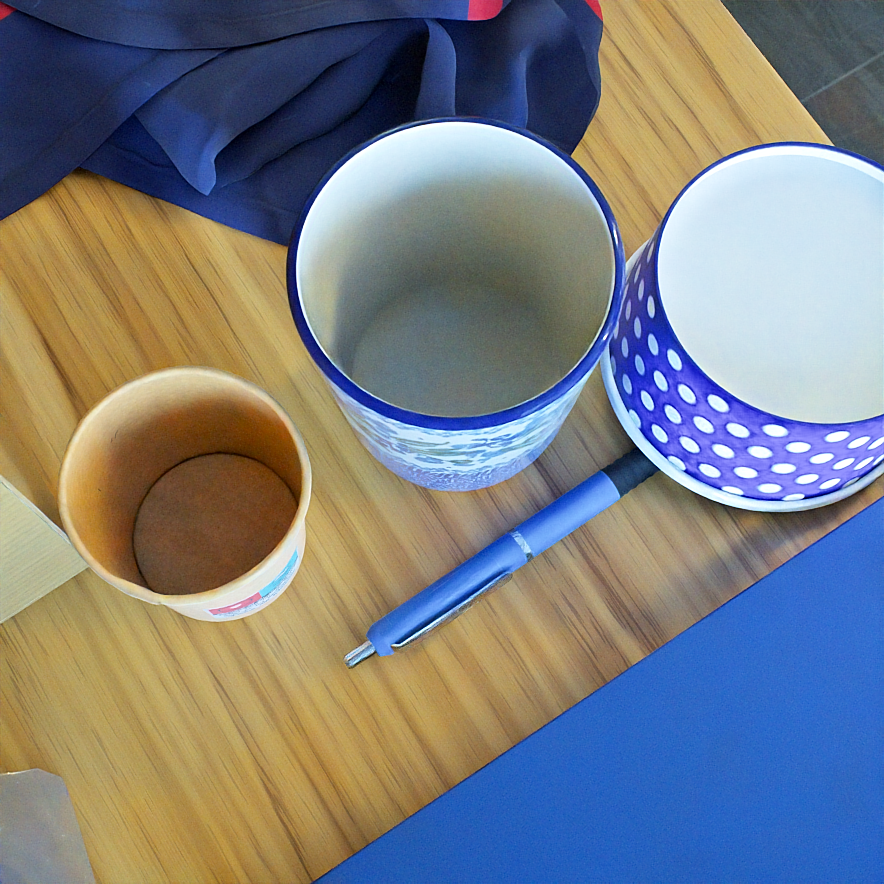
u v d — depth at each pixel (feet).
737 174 1.380
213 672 1.416
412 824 1.323
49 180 1.542
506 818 1.323
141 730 1.402
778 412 1.302
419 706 1.405
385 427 1.202
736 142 1.558
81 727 1.403
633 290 1.386
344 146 1.557
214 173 1.508
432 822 1.323
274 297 1.517
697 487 1.414
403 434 1.200
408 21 1.513
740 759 1.335
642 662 1.359
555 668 1.414
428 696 1.408
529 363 1.475
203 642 1.424
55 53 1.550
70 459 1.263
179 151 1.500
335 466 1.469
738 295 1.337
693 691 1.352
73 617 1.431
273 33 1.509
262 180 1.548
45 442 1.479
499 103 1.524
